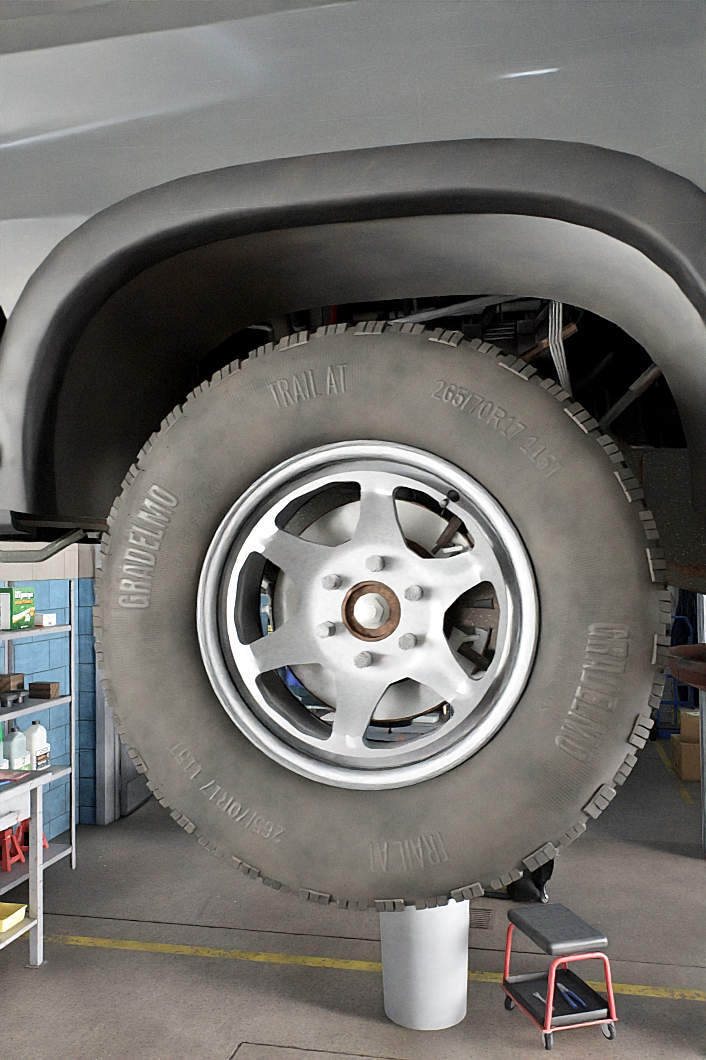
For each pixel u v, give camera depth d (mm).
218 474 1241
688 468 1531
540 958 4206
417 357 1182
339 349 1207
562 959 3427
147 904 4928
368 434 1210
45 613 5535
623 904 4848
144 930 4580
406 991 3595
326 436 1221
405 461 1211
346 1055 3402
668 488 1545
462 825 1152
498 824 1142
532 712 1146
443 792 1169
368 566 1245
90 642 6498
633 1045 3448
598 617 1121
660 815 6505
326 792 1209
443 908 3580
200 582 1258
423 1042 3487
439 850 1157
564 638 1136
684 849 5745
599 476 1130
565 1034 3533
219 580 1272
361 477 1223
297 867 1201
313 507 1741
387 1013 3685
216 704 1249
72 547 6461
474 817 1149
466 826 1151
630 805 6776
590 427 1145
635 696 1117
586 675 1123
